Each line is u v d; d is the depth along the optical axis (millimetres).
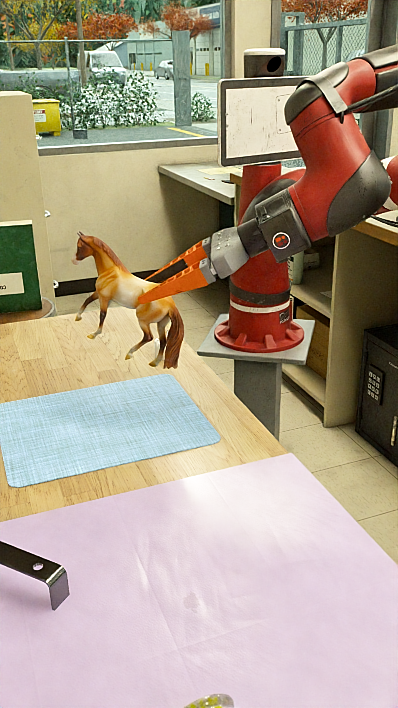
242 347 1444
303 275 3044
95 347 1304
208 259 919
